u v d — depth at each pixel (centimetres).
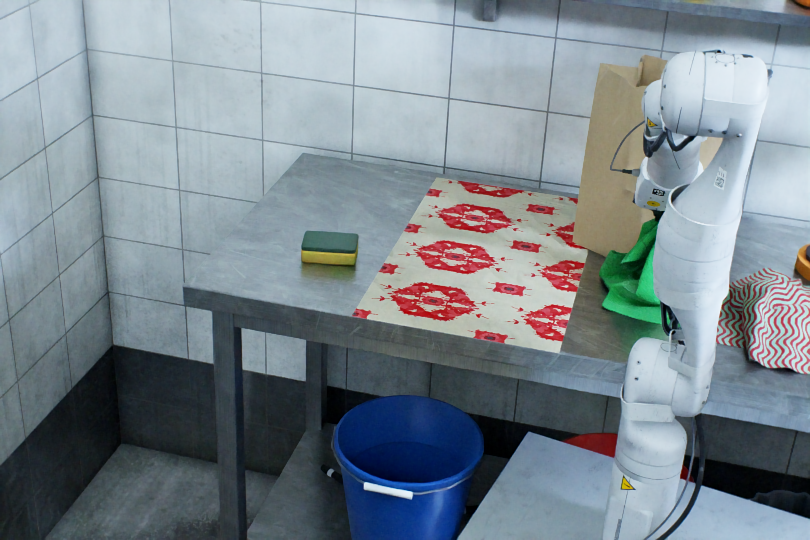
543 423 264.8
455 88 233.5
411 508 217.6
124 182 264.7
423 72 233.8
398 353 194.4
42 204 244.3
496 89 231.4
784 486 255.7
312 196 226.9
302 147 248.7
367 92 238.9
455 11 226.3
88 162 260.5
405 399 238.2
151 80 250.9
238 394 208.8
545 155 235.0
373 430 238.4
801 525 173.2
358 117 242.0
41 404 257.8
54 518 272.5
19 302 241.8
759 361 180.2
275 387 280.3
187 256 269.5
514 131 234.4
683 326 144.8
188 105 251.3
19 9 224.3
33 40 230.8
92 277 271.3
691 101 125.2
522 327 187.3
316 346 258.5
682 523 172.4
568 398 260.0
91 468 287.2
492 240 213.7
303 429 283.9
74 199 257.1
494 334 185.1
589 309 193.5
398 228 216.5
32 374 251.8
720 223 134.2
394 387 271.1
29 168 237.1
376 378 271.3
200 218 263.8
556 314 191.4
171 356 284.3
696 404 150.6
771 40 213.3
